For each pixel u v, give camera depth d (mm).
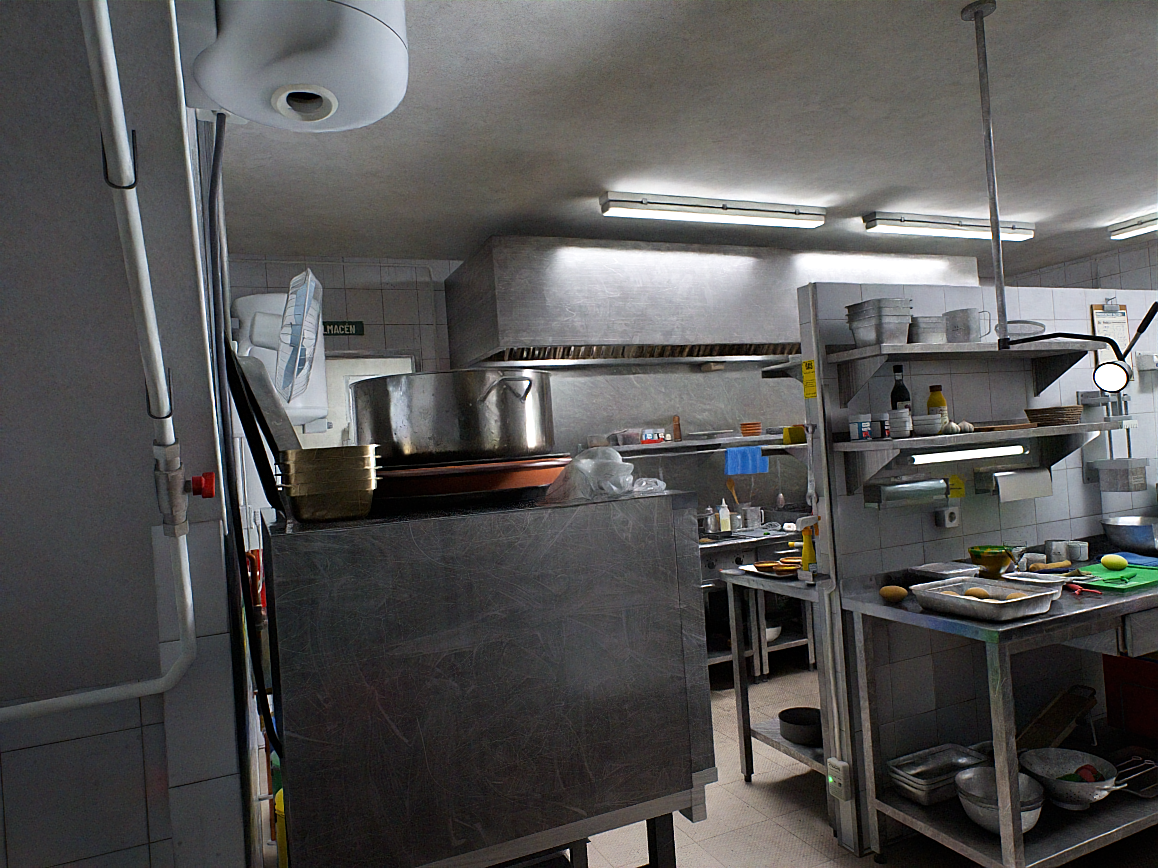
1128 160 3594
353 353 4270
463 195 3410
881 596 2556
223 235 2390
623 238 4313
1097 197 4180
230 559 1314
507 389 1452
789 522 4796
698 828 2863
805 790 3104
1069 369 3114
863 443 2481
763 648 4494
